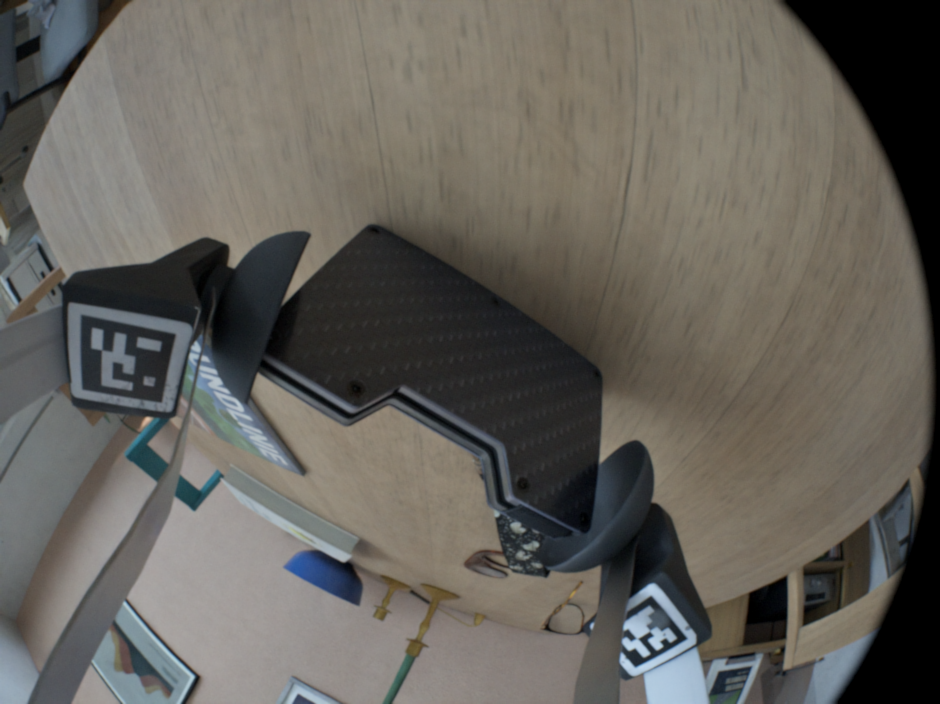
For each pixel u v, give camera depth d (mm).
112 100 76
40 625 734
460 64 50
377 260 85
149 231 138
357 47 53
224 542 1135
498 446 71
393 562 524
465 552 306
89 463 1429
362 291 78
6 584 715
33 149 634
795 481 69
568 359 91
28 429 1008
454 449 168
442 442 167
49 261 761
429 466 193
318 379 63
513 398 76
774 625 402
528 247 79
